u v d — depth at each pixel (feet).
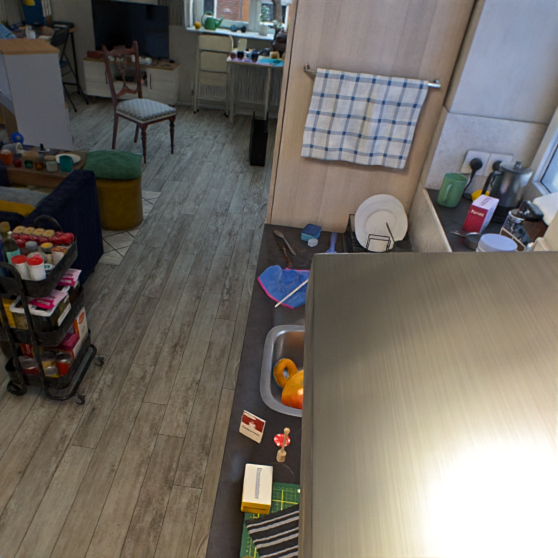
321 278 1.316
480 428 0.742
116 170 11.957
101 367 9.109
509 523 0.625
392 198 6.515
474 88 5.568
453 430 0.765
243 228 13.650
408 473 0.756
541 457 0.661
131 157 12.402
